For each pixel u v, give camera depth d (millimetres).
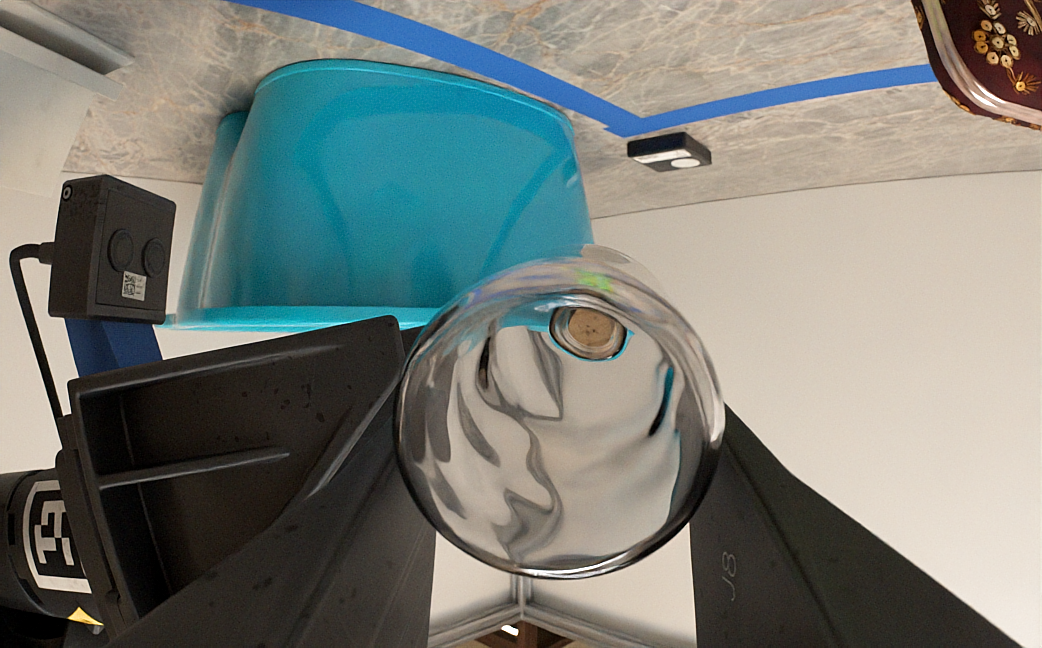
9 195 437
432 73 378
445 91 382
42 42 231
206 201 406
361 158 345
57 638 139
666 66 368
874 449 591
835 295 636
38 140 271
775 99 404
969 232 508
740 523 64
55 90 265
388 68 362
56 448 480
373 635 60
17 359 450
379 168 349
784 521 55
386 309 317
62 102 276
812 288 658
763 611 54
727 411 80
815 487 643
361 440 171
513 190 401
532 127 427
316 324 305
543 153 431
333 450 118
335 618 51
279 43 318
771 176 619
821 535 52
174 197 595
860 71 330
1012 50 128
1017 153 405
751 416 713
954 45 150
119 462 112
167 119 411
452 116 381
